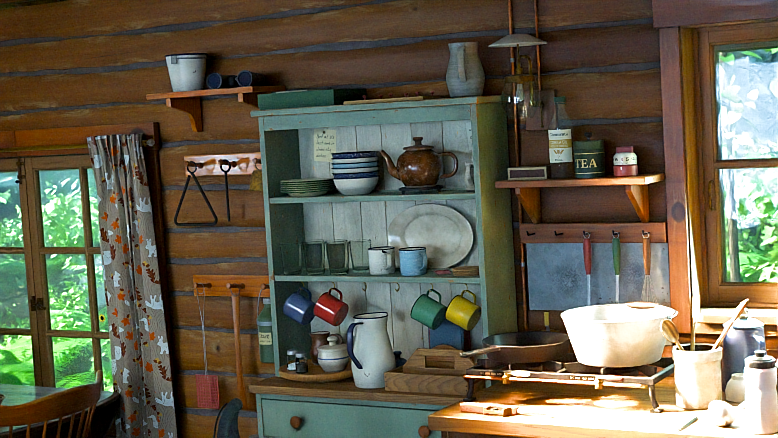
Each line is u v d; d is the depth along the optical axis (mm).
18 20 5067
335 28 4376
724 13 3712
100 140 4766
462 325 4016
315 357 4336
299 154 4465
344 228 4406
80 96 4952
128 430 4821
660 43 3824
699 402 3465
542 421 3446
